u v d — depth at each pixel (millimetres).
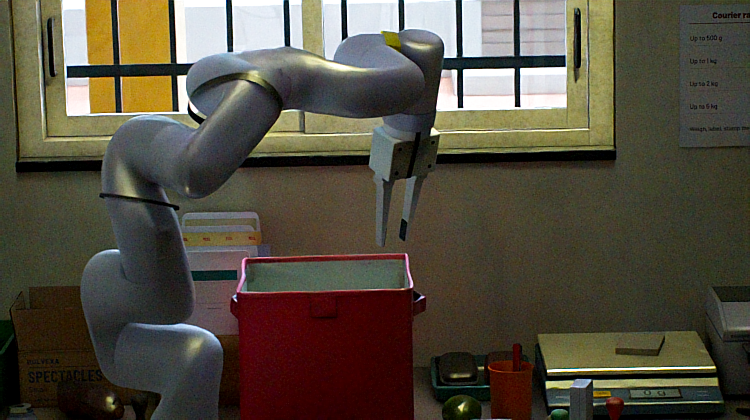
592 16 4015
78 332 3846
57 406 3875
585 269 4073
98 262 2927
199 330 2944
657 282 4076
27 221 4069
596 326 4093
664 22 3985
